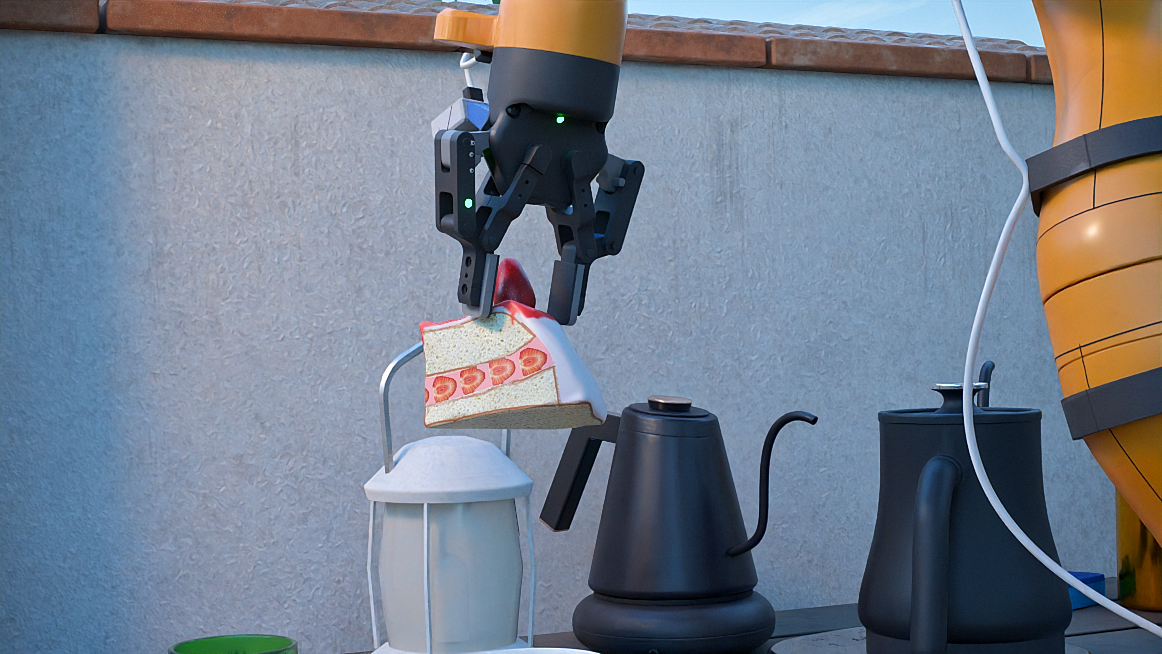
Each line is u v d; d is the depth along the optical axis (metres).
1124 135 0.693
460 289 0.969
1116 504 1.510
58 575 1.325
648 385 1.541
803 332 1.610
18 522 1.314
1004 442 1.127
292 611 1.401
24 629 1.314
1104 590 1.528
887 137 1.654
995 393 1.701
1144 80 0.720
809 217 1.615
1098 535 1.752
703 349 1.565
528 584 1.489
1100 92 0.730
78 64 1.339
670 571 1.281
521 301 0.983
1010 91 1.717
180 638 1.363
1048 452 1.727
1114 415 0.674
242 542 1.386
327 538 1.415
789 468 1.600
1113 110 0.718
